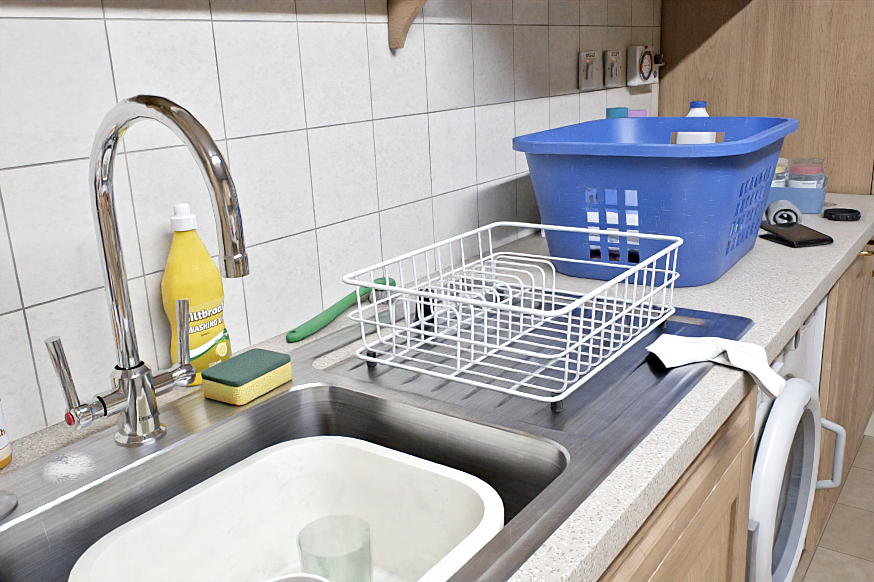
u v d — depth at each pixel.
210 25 1.005
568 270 1.391
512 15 1.578
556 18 1.724
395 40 1.275
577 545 0.631
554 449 0.796
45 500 0.733
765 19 2.041
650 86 2.201
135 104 0.695
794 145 2.075
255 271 1.116
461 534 0.803
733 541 1.181
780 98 2.066
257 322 1.131
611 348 0.953
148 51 0.939
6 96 0.815
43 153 0.853
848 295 1.793
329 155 1.208
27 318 0.861
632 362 1.007
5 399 0.853
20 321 0.855
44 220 0.863
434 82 1.398
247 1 1.047
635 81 2.042
